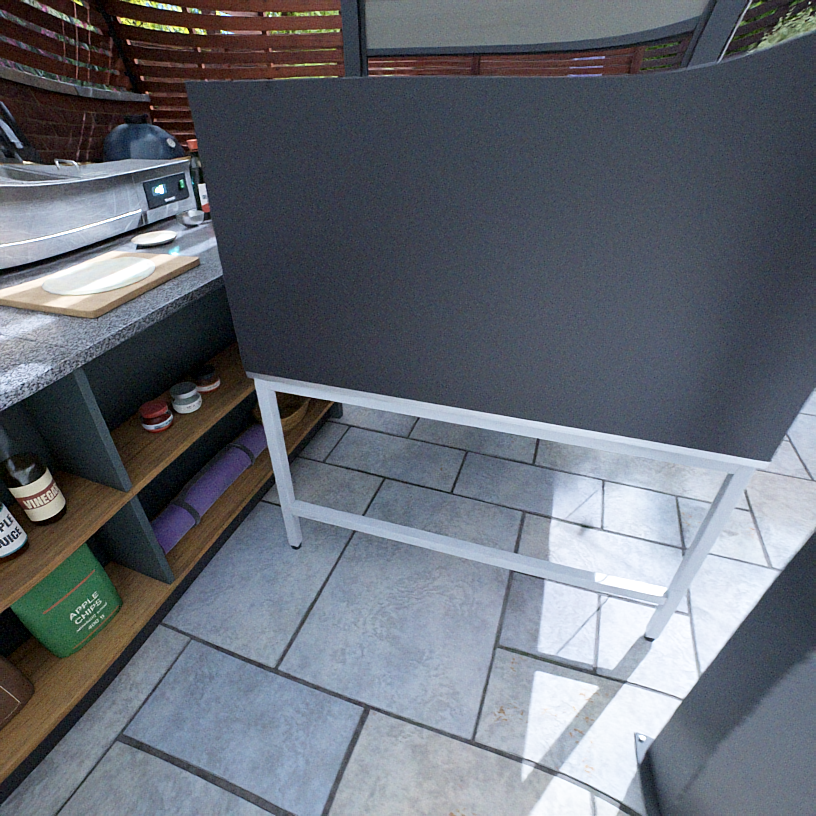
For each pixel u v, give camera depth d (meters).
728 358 0.858
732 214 0.734
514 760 1.139
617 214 0.788
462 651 1.372
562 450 2.114
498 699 1.258
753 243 0.747
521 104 0.741
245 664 1.337
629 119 0.708
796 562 0.706
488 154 0.798
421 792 1.083
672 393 0.930
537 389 1.017
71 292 1.134
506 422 1.095
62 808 1.114
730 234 0.750
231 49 4.832
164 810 1.077
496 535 1.723
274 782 1.100
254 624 1.441
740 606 1.470
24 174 1.504
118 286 1.164
